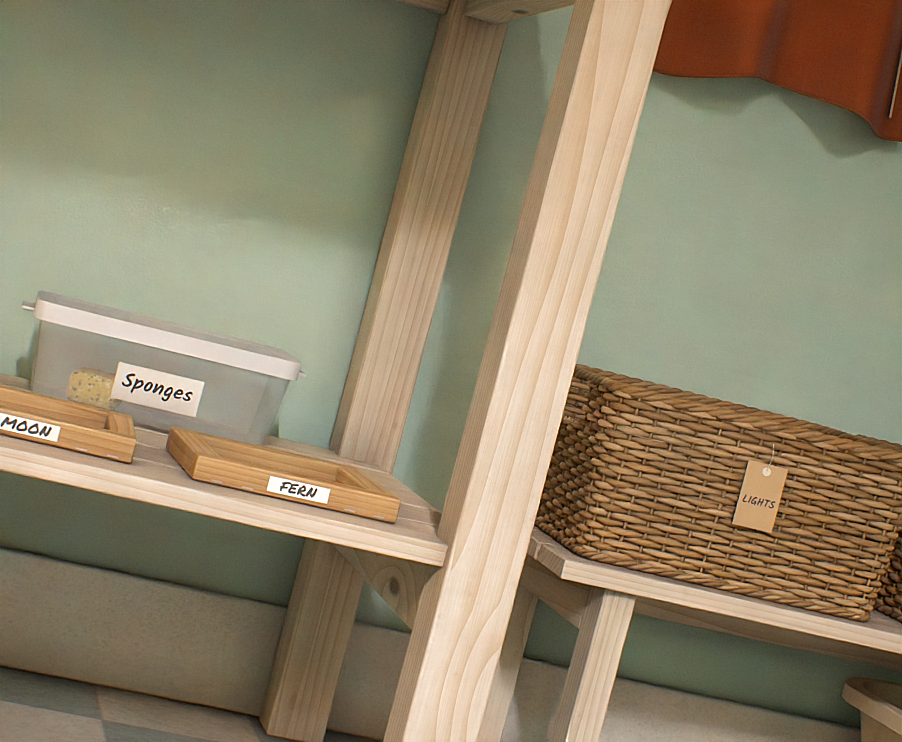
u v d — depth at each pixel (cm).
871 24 218.9
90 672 213.8
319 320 217.5
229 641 216.9
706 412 191.5
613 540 191.9
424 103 211.4
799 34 224.0
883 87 223.1
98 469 155.1
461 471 163.4
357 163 216.9
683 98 224.5
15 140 208.6
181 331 196.9
